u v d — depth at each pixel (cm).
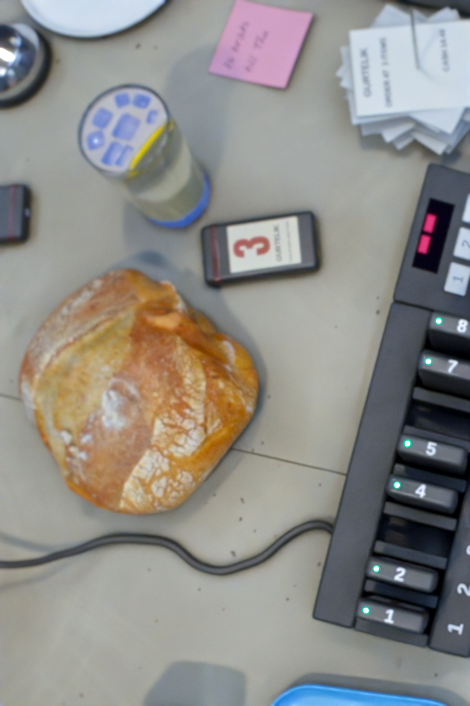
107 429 81.9
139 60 93.0
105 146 77.4
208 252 90.5
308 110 92.6
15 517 91.2
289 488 91.2
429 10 93.0
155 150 82.0
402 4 93.1
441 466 82.5
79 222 92.3
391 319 86.8
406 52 87.6
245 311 91.9
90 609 90.8
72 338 82.4
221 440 86.3
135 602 90.9
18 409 91.6
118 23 92.3
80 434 82.1
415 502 81.8
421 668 90.5
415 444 79.9
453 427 90.0
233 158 92.5
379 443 86.3
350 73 87.9
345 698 90.2
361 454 86.3
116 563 91.0
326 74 92.8
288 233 90.5
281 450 91.4
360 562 85.9
